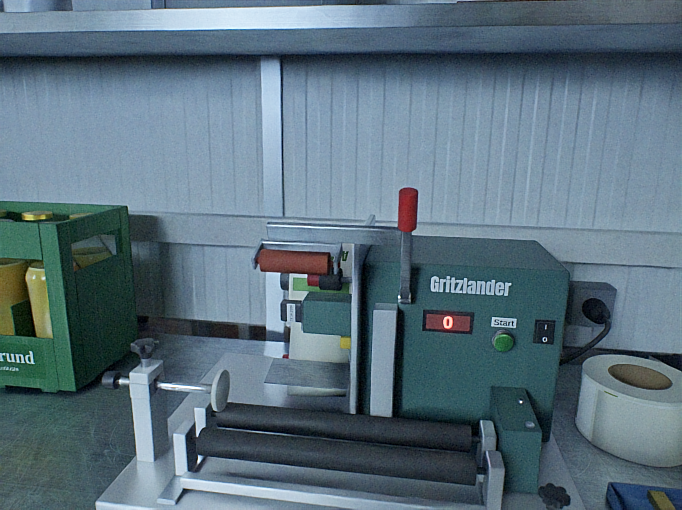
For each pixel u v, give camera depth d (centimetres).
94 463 68.2
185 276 111.9
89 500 61.5
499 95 93.8
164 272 112.4
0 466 67.4
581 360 309.3
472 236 97.0
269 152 101.7
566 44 81.2
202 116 103.0
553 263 66.7
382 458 56.3
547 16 66.6
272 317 109.9
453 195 99.2
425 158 98.4
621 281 98.2
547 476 62.3
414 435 61.4
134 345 61.4
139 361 97.9
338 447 57.5
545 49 86.4
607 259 94.2
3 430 75.3
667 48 83.6
